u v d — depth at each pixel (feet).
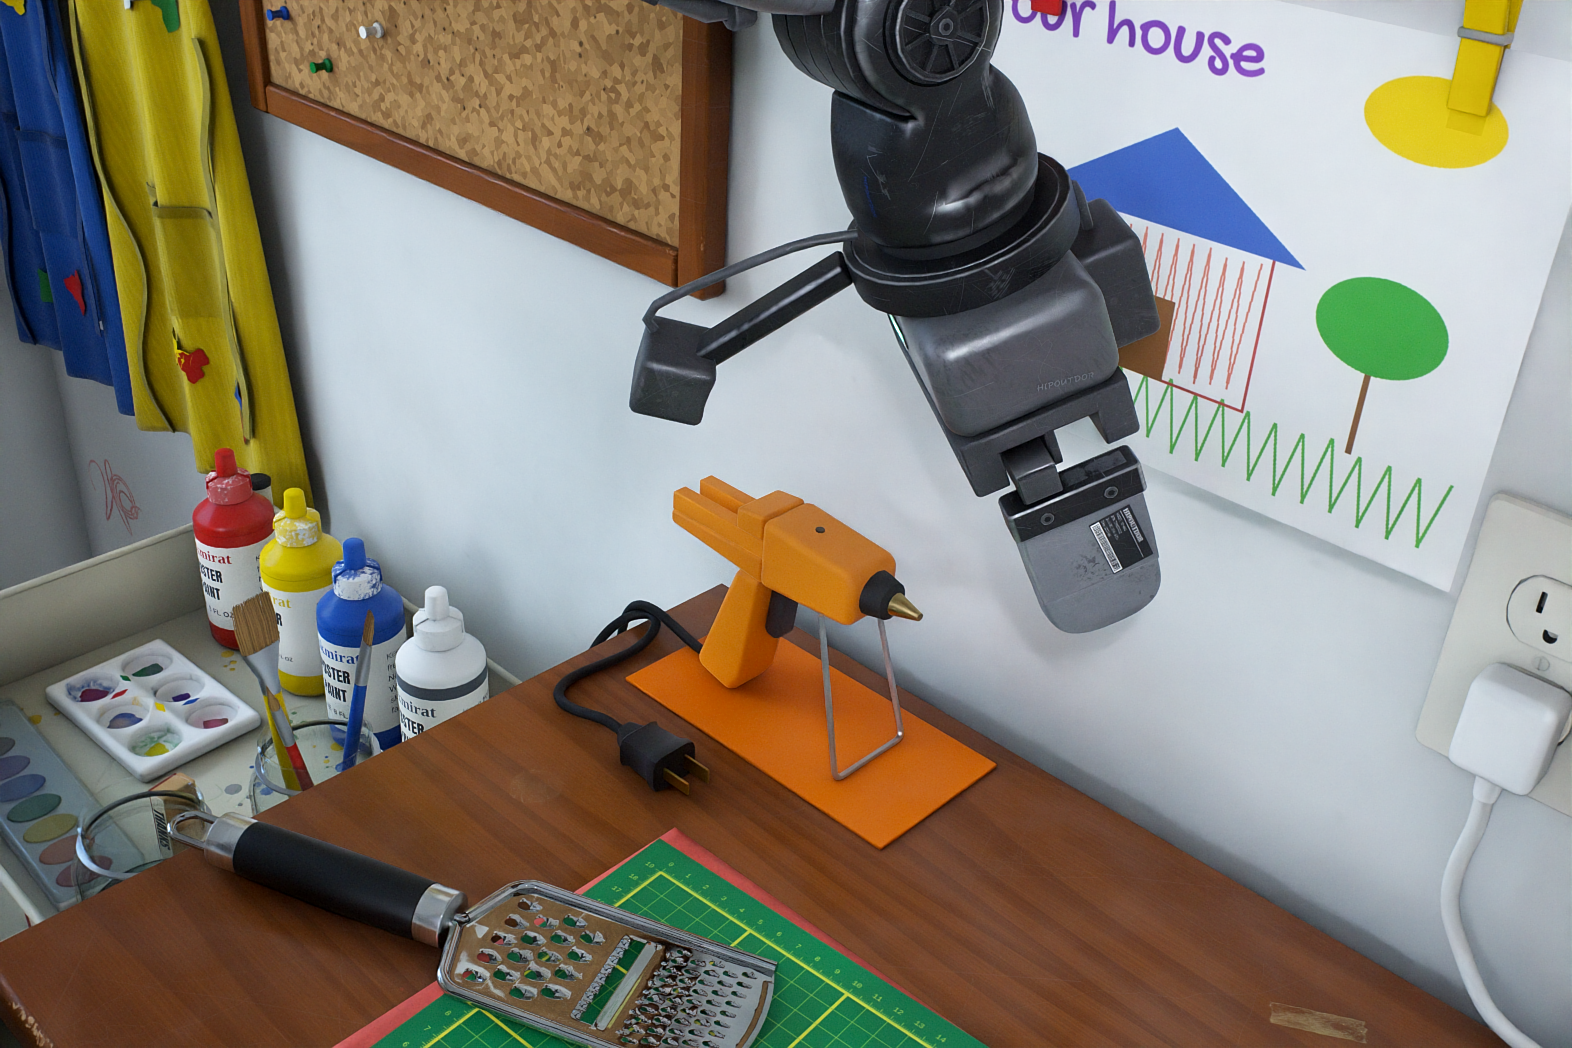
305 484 3.978
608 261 2.855
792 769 2.350
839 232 1.495
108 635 3.715
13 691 3.544
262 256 3.660
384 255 3.404
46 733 3.421
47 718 3.466
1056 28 1.746
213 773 3.336
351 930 2.025
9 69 4.218
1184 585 2.185
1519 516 1.794
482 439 3.375
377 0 3.025
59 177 4.315
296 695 3.589
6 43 4.175
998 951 2.054
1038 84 1.788
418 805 2.243
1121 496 1.474
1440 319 1.550
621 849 2.186
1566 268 1.680
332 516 4.025
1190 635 2.207
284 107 3.379
